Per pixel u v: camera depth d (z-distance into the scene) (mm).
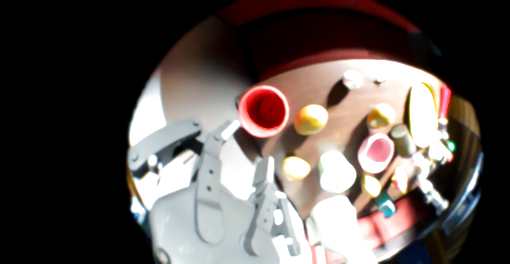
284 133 325
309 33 294
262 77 434
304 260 395
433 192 333
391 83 238
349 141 352
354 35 280
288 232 82
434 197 314
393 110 293
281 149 351
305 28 270
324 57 392
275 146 344
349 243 325
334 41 324
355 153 378
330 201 480
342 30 267
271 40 304
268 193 87
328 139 345
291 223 92
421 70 520
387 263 1281
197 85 111
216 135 56
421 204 756
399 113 297
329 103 286
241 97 252
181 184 78
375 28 194
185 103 91
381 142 337
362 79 243
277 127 236
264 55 357
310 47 352
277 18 199
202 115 140
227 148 211
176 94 63
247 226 52
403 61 317
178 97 71
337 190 342
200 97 128
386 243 707
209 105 159
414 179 510
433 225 603
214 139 55
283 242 75
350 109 296
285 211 95
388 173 448
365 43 306
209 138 51
